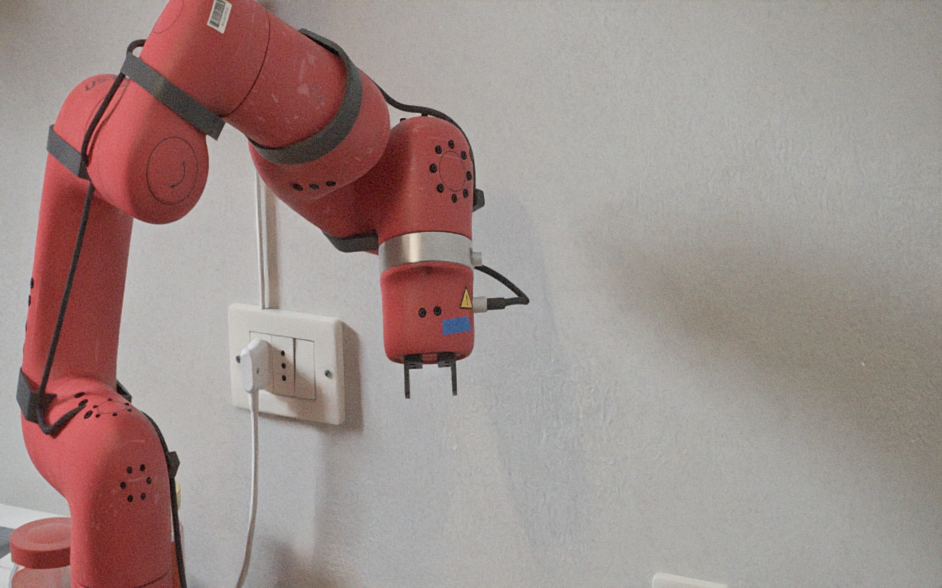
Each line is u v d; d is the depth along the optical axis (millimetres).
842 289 2280
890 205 2245
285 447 2577
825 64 2246
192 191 2177
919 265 2244
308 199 2294
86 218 2223
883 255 2257
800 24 2249
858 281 2272
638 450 2402
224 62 2169
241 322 2560
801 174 2276
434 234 2275
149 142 2153
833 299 2286
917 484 2285
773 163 2286
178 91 2157
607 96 2344
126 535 2200
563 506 2449
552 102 2370
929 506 2285
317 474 2566
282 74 2196
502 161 2405
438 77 2417
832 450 2315
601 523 2434
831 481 2321
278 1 2478
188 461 2633
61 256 2278
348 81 2221
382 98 2259
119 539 2200
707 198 2320
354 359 2520
